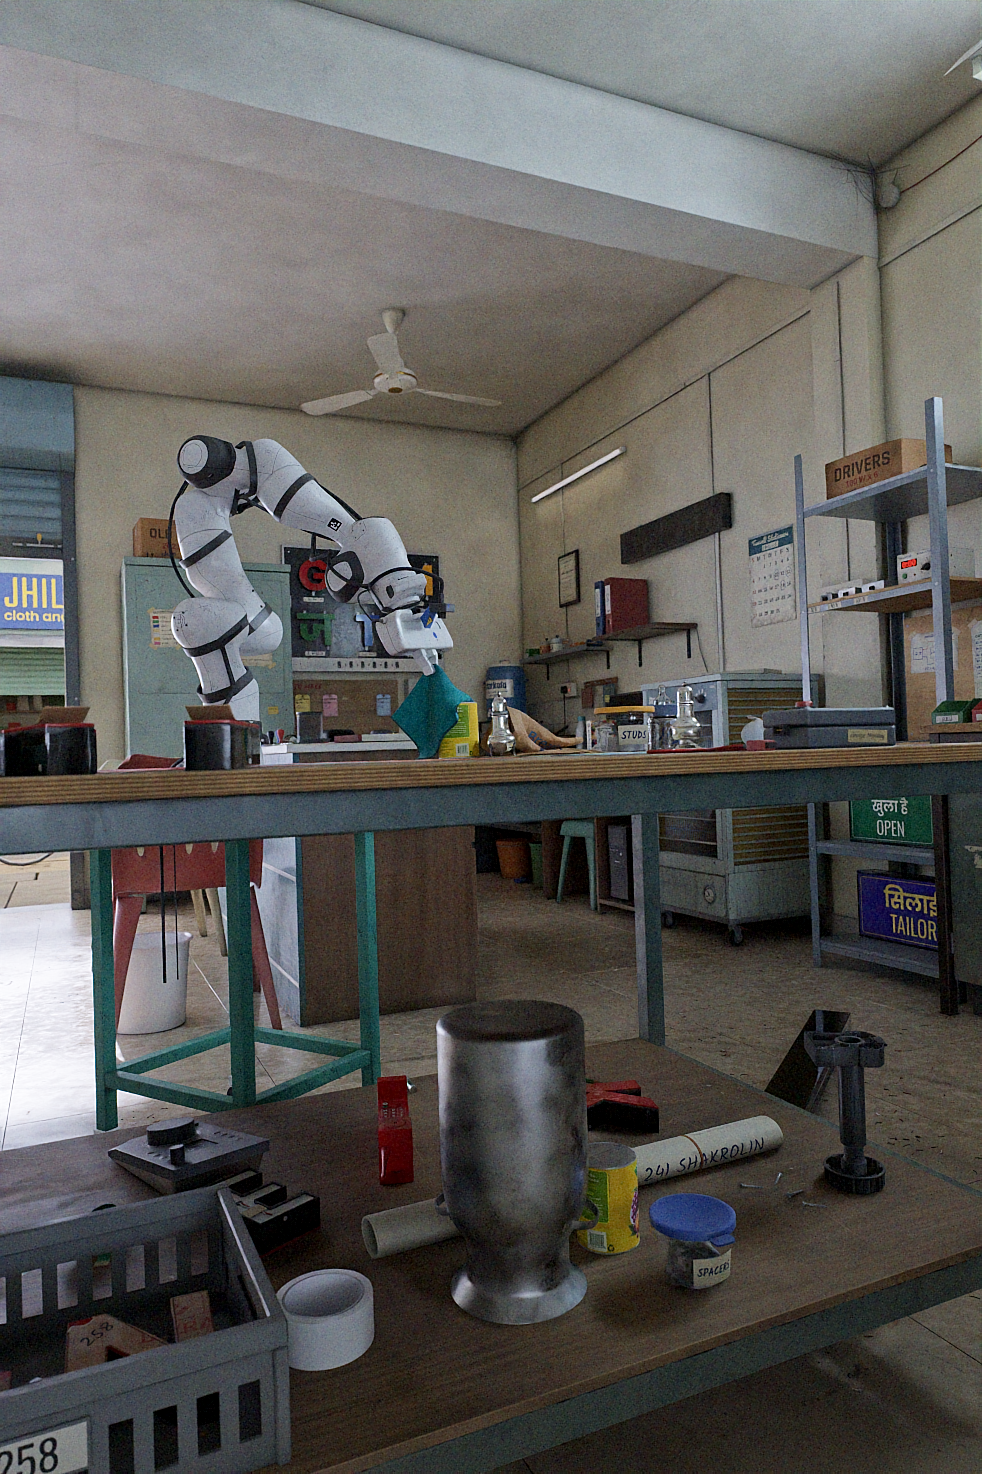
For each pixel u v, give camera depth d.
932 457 2.950
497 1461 0.864
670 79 3.212
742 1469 1.066
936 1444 1.094
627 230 3.491
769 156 3.546
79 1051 2.719
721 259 3.721
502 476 6.720
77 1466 0.741
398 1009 3.018
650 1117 1.484
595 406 5.762
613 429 5.557
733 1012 2.898
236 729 0.782
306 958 2.904
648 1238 1.161
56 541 5.437
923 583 2.996
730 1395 1.188
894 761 1.015
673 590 5.071
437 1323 1.001
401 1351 0.956
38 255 4.182
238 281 4.465
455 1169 1.020
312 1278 1.014
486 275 4.485
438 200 3.264
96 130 2.848
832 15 2.953
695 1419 1.148
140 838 0.756
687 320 4.905
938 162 3.497
